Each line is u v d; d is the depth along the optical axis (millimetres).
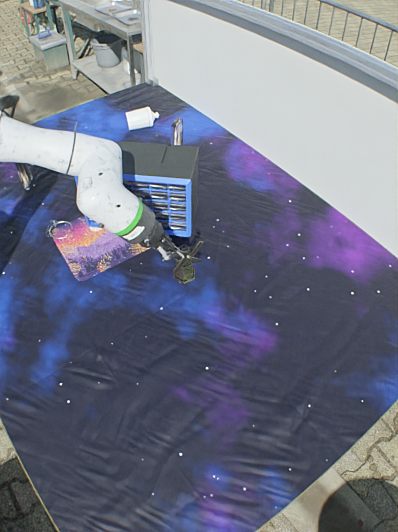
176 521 798
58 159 888
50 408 966
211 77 1670
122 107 1904
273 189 1508
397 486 1477
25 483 1494
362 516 1411
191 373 1039
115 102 1939
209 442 921
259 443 918
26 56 4319
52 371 1034
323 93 1231
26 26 4466
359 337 1103
